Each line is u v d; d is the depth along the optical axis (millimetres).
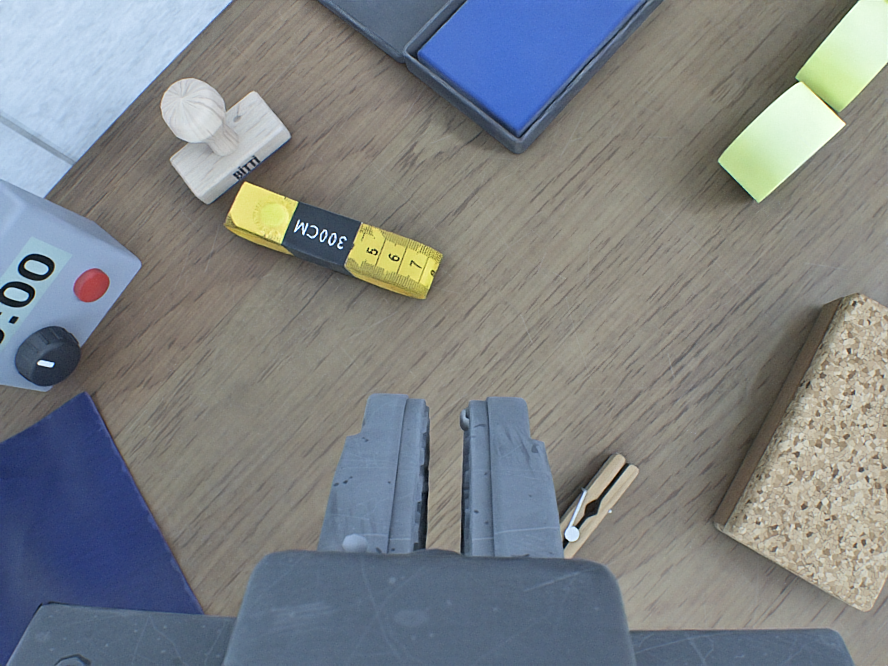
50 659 69
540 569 55
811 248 287
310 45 323
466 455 119
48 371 284
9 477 298
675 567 274
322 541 93
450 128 310
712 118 299
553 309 294
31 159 304
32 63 268
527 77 295
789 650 71
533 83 294
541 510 98
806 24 301
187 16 317
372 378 297
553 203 300
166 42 319
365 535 93
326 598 52
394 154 310
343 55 320
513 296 296
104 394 307
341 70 319
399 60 312
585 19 296
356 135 314
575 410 287
